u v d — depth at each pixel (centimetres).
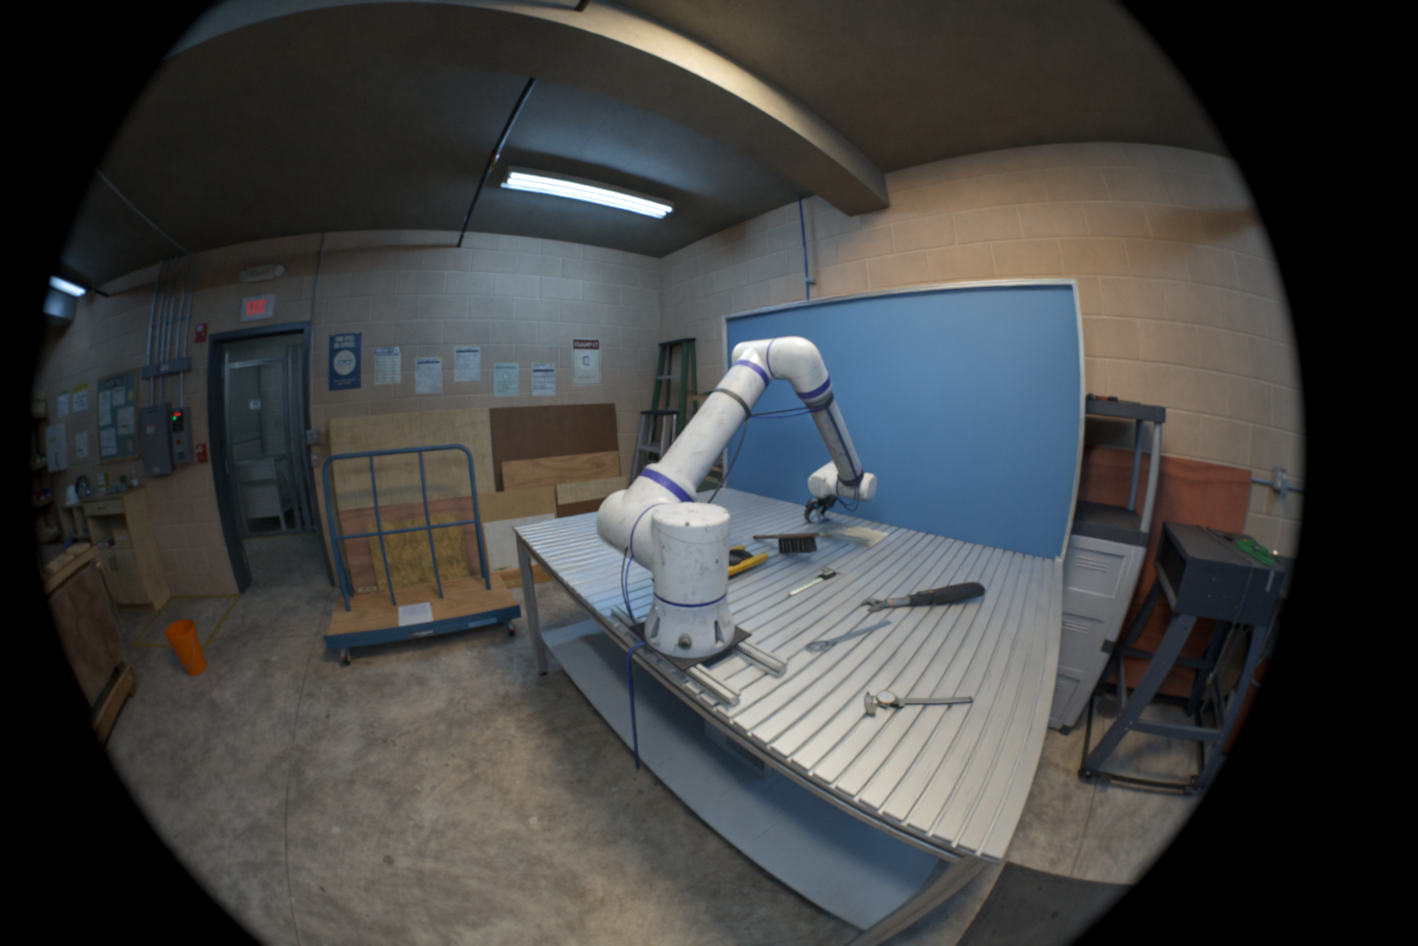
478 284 283.0
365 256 223.3
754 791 87.1
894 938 30.7
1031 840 39.9
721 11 79.2
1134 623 72.0
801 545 127.5
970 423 125.4
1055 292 87.6
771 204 249.6
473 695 152.4
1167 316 63.6
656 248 350.6
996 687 50.8
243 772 49.5
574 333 338.2
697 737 113.1
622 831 88.9
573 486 306.6
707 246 322.0
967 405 125.8
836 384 175.8
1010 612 74.6
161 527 120.3
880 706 56.2
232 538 176.3
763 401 213.6
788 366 103.1
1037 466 102.9
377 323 239.6
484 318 290.4
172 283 107.8
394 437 234.8
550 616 235.9
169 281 104.7
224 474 174.8
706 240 322.1
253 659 118.0
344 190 156.0
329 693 122.7
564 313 330.3
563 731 137.7
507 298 299.1
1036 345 98.5
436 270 260.9
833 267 227.2
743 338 220.6
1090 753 52.3
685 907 58.4
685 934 48.2
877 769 42.1
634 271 365.0
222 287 147.2
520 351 312.1
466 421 265.9
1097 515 92.1
